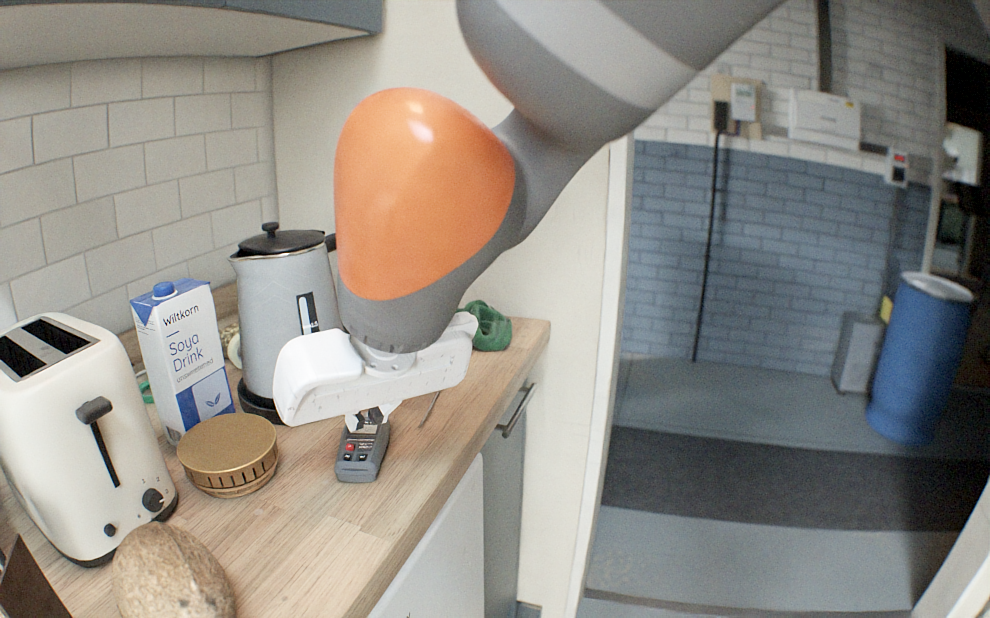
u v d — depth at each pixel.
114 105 0.656
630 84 0.223
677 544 1.568
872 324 2.240
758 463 1.935
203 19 0.552
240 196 1.001
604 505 1.784
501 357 0.827
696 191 2.582
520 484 1.099
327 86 0.983
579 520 1.115
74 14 0.359
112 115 0.658
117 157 0.689
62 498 0.326
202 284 0.552
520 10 0.206
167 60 0.737
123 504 0.386
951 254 6.320
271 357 0.615
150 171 0.765
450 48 0.877
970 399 2.176
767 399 2.431
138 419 0.411
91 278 0.679
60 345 0.442
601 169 0.866
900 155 2.010
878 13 1.837
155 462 0.431
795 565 1.386
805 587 1.287
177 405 0.529
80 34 0.437
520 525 1.157
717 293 2.719
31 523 0.385
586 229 0.911
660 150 2.576
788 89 2.212
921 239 2.154
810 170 2.310
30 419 0.302
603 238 0.906
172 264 0.853
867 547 1.378
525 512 1.172
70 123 0.581
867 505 1.575
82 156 0.620
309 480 0.532
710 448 2.067
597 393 0.996
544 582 1.236
